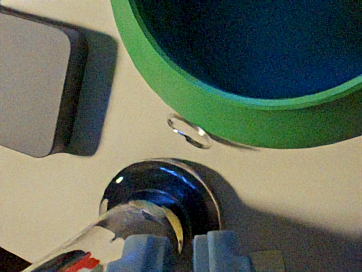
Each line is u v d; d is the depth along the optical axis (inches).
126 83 11.05
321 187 10.14
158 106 10.91
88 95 11.38
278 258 10.64
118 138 11.34
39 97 10.82
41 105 10.83
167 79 5.71
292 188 10.32
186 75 5.11
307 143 5.76
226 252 4.05
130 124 11.19
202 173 10.86
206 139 10.50
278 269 10.63
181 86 5.59
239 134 5.88
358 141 9.77
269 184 10.45
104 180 11.62
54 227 12.27
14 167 12.33
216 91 5.04
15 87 10.96
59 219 12.18
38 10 11.41
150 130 11.06
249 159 10.49
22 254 12.70
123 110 11.18
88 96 11.39
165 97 6.13
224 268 3.81
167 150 11.02
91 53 11.19
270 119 5.37
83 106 11.47
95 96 11.33
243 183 10.62
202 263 3.96
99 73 11.21
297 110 5.13
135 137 11.20
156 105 10.92
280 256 10.62
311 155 10.09
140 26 5.15
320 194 10.17
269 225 10.60
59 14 11.26
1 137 11.29
